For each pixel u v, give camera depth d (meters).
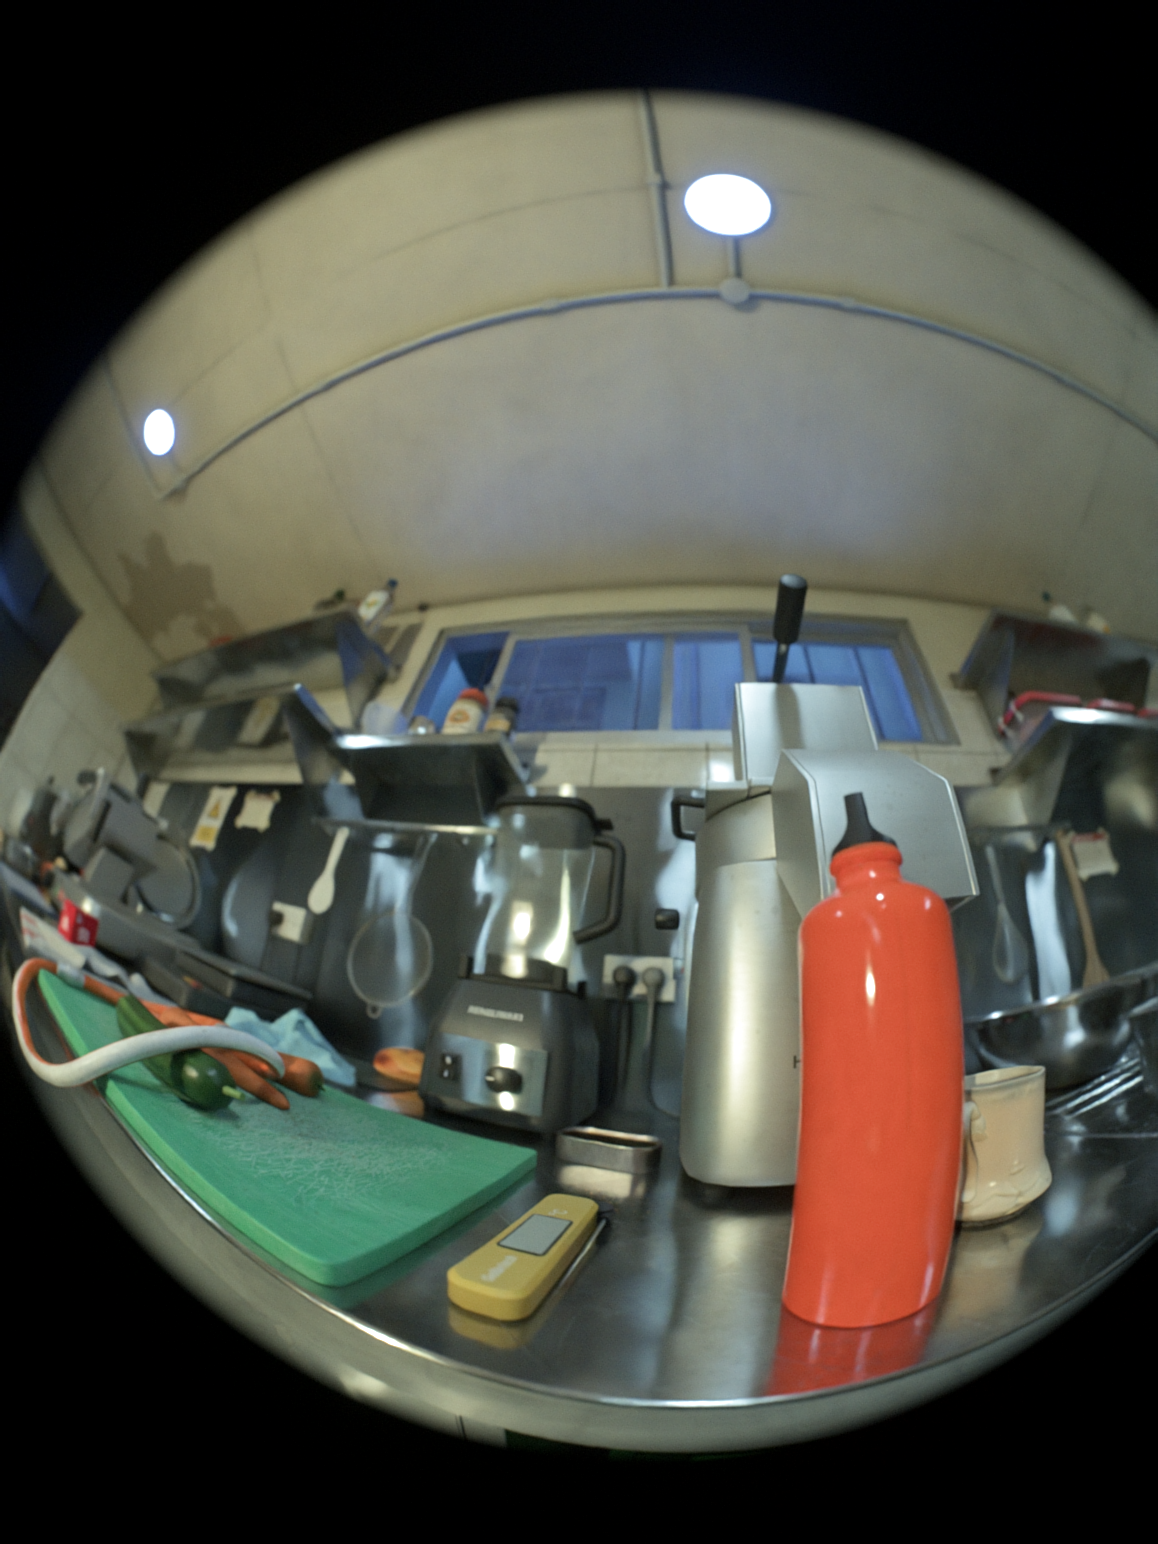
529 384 0.827
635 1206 0.230
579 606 1.351
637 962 0.734
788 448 0.948
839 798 0.278
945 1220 0.088
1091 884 0.704
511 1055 0.445
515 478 1.063
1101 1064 0.284
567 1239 0.145
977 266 0.345
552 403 0.877
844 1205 0.106
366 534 1.178
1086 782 0.817
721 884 0.399
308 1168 0.142
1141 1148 0.086
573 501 1.131
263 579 1.266
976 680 1.008
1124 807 0.784
